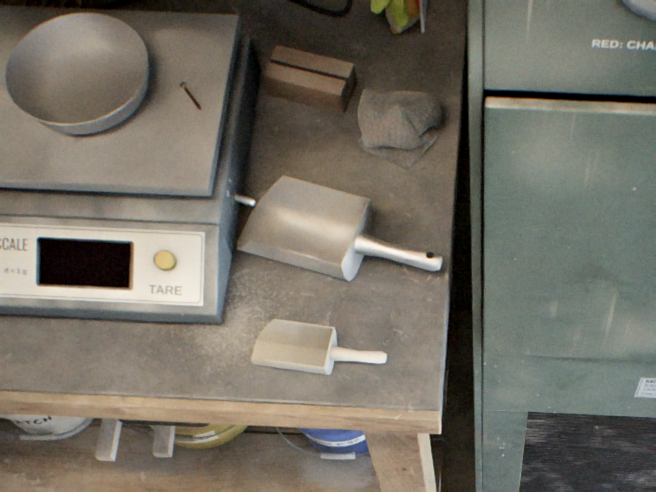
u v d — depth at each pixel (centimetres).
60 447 174.9
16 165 98.6
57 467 173.6
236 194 104.5
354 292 105.9
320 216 107.9
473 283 106.0
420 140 110.1
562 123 79.2
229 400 101.7
